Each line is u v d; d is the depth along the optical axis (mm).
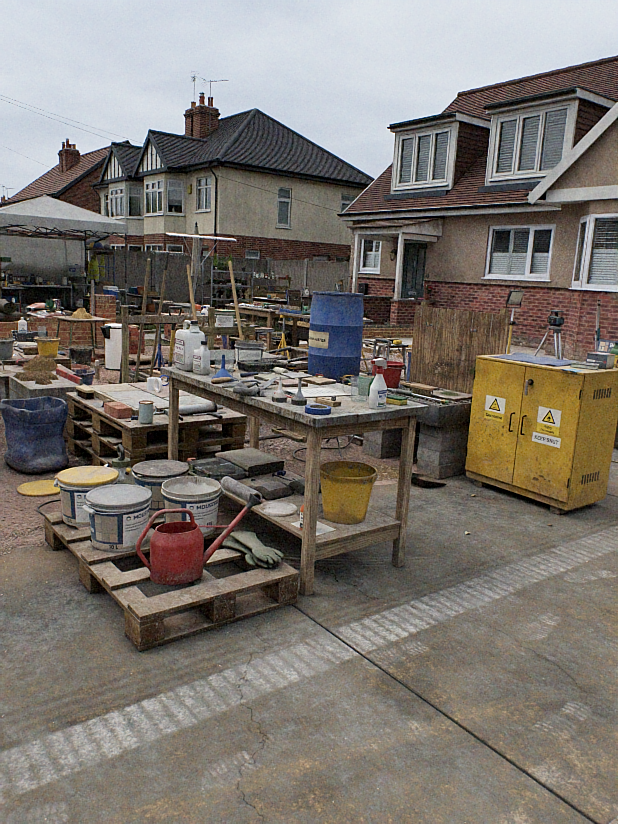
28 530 3500
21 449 4368
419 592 3034
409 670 2425
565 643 2665
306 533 2891
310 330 5934
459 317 5171
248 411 3215
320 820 1739
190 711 2139
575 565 3418
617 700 2312
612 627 2810
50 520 3276
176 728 2057
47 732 2010
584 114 13959
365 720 2140
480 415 4542
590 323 12027
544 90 17690
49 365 5984
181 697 2206
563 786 1901
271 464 3898
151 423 4077
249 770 1900
